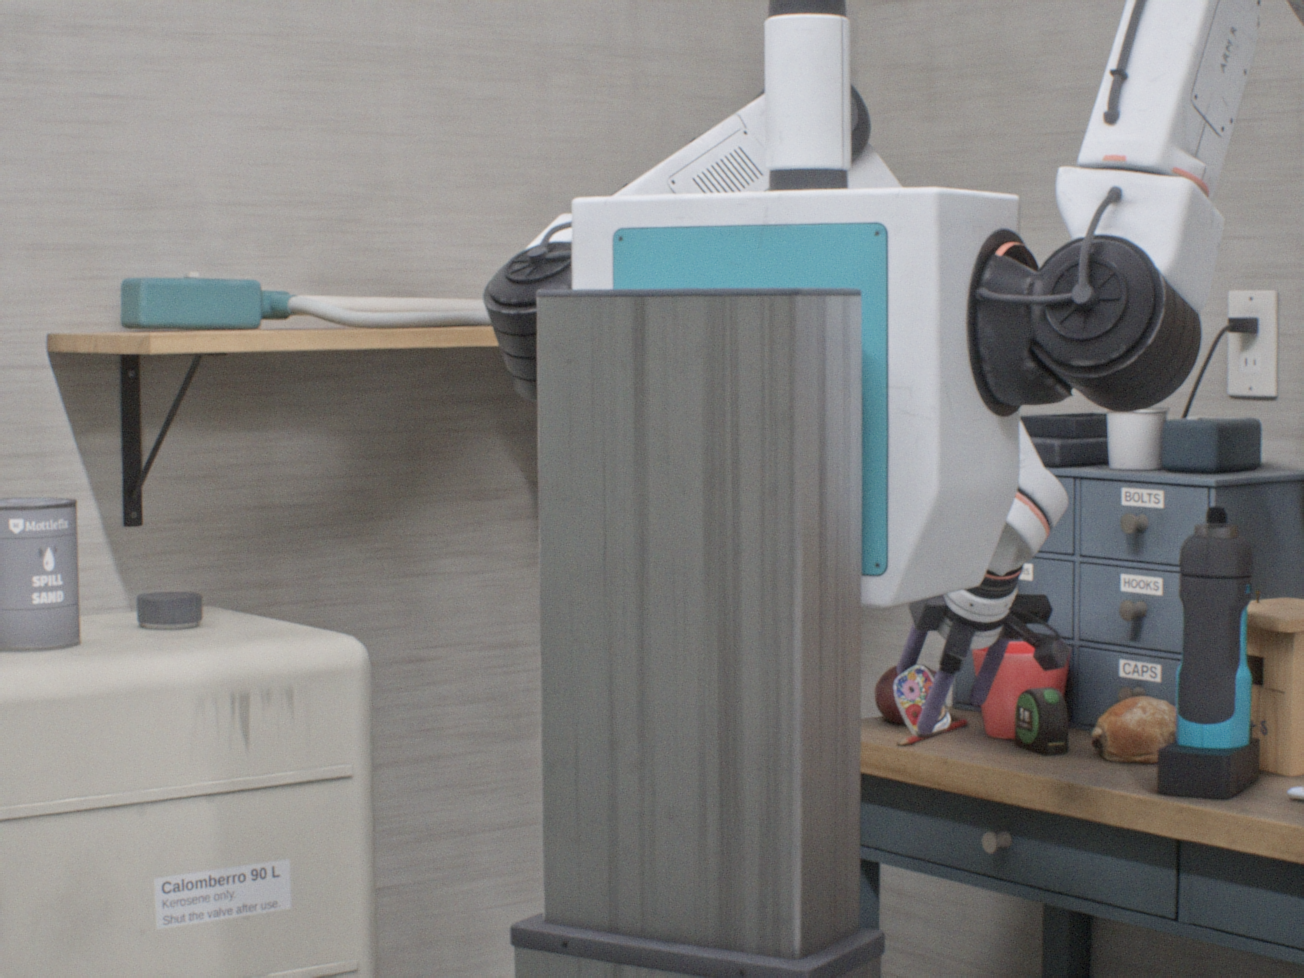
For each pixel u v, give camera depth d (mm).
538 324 1770
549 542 1777
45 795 2278
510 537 3020
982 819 2616
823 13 1853
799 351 1664
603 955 1756
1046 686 2701
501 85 2973
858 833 1764
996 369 1786
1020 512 2171
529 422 3027
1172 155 1759
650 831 1749
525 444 3025
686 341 1706
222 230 2757
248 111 2767
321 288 2839
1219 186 2837
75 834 2299
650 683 1740
